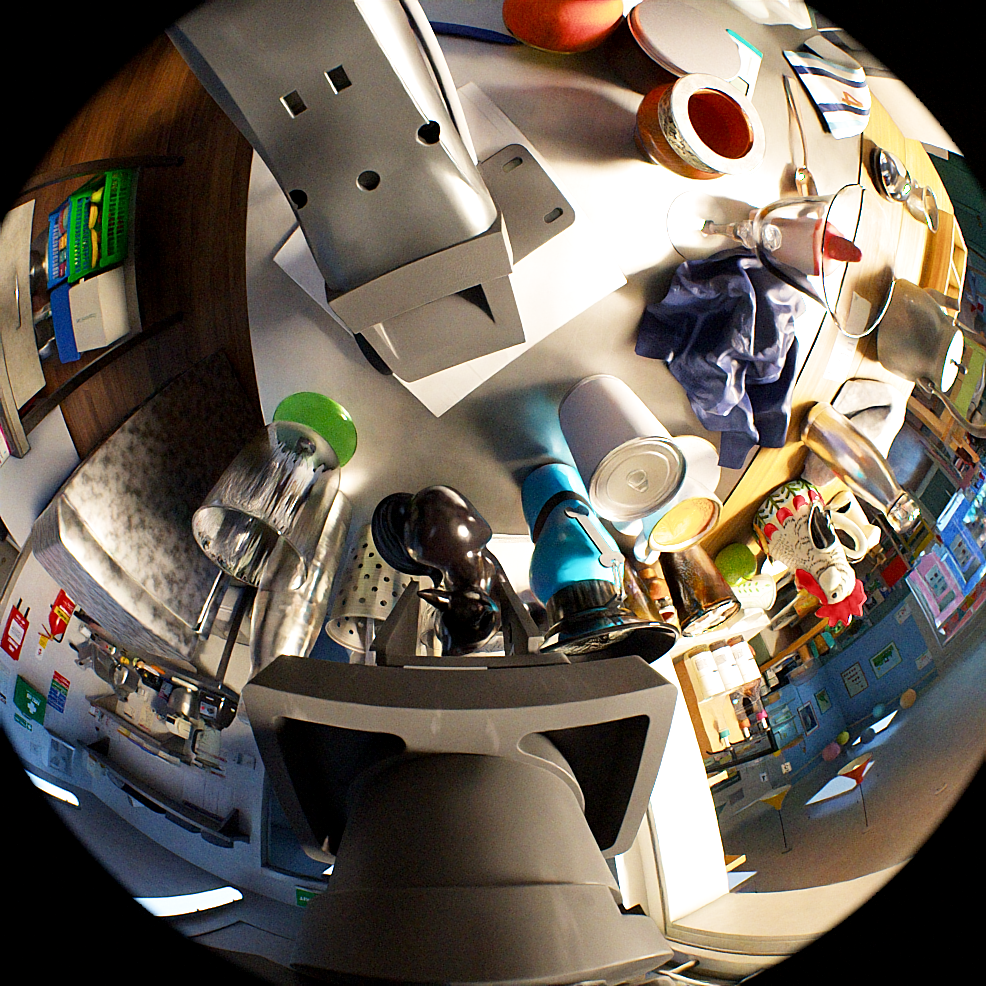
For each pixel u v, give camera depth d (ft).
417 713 0.182
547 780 0.173
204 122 1.281
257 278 0.684
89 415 3.178
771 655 5.370
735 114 0.308
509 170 0.585
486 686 0.219
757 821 5.394
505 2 0.202
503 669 0.247
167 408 2.307
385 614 1.005
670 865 0.924
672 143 0.402
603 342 0.920
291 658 0.221
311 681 0.193
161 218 1.904
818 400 1.081
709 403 0.872
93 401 3.059
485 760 0.177
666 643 0.747
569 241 0.707
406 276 0.301
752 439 1.034
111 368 2.872
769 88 0.308
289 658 0.220
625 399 0.851
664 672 2.104
